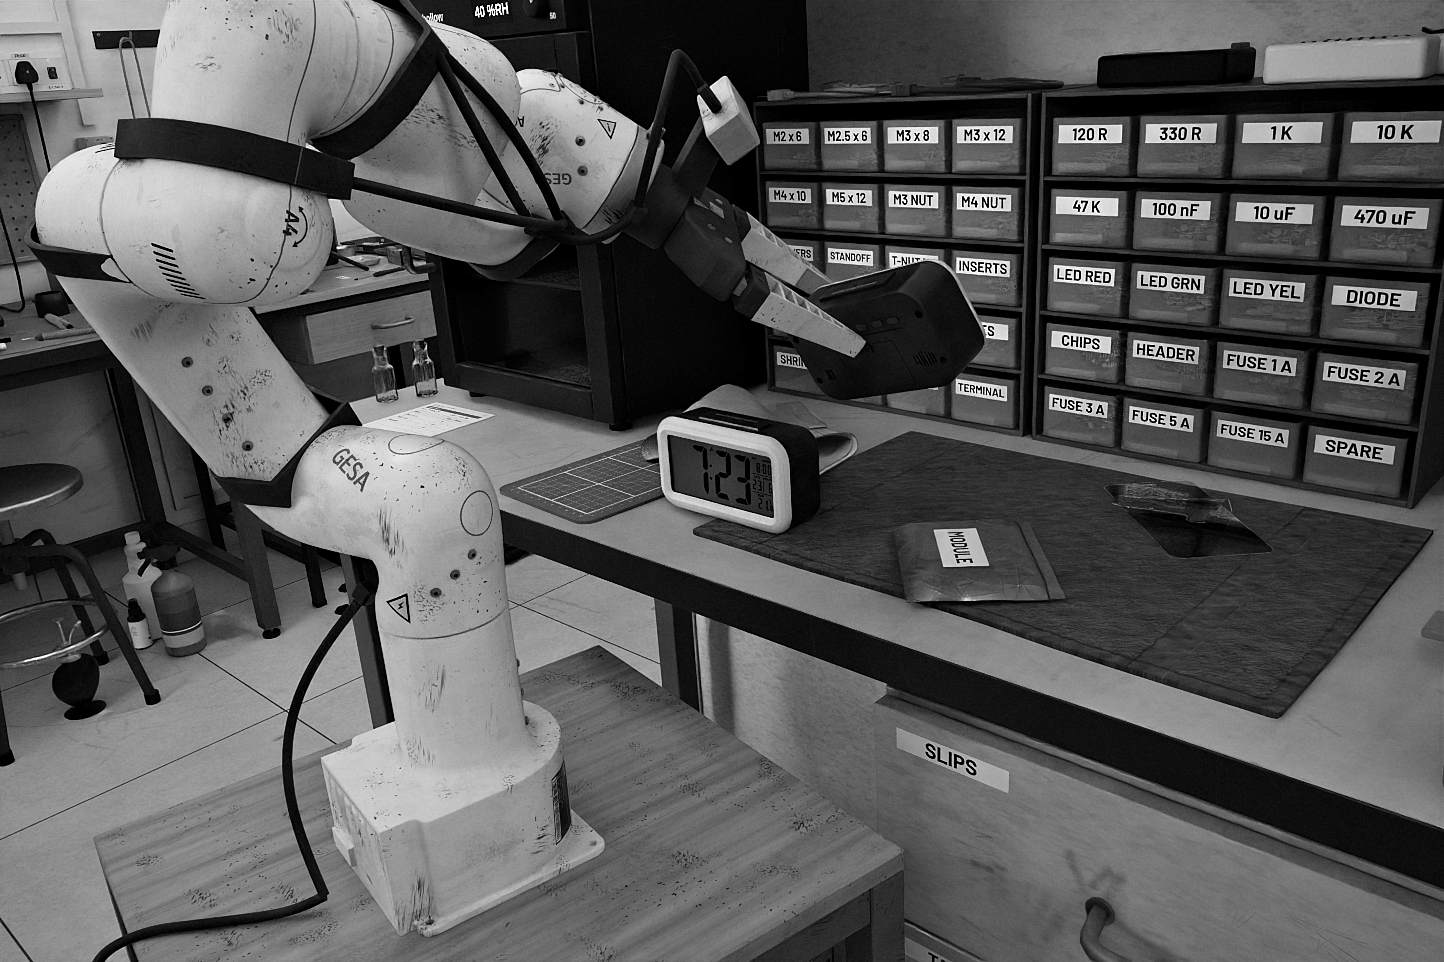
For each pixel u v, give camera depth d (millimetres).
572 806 811
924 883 809
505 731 725
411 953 685
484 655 701
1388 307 827
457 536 667
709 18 1123
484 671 703
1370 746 581
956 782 761
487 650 701
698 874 735
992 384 1072
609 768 852
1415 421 851
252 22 521
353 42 562
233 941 704
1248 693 627
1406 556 774
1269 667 651
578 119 715
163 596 2581
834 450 1055
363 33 568
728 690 1813
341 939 700
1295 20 1007
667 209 756
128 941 707
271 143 528
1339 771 563
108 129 2842
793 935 704
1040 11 1158
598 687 965
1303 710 615
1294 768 568
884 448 1050
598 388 1134
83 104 2780
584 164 722
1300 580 750
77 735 2340
